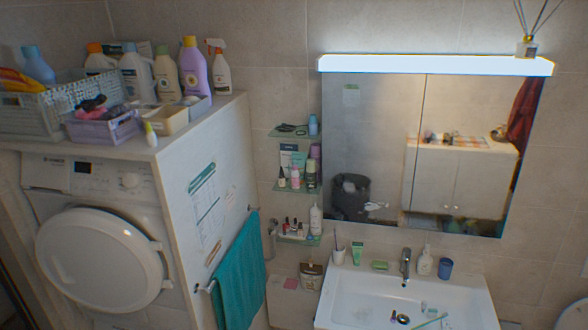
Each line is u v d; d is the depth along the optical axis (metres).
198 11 1.503
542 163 1.432
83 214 1.105
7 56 1.184
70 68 1.393
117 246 1.130
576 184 1.435
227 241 1.519
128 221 1.184
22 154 1.210
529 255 1.633
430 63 1.230
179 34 1.571
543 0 1.188
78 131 1.069
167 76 1.349
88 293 1.249
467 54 1.323
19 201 1.240
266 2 1.418
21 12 1.217
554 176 1.443
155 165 1.003
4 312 2.560
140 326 1.455
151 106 1.356
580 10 1.174
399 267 1.802
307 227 1.856
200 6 1.491
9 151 1.192
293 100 1.579
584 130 1.337
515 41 1.264
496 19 1.248
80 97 1.177
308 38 1.442
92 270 1.188
